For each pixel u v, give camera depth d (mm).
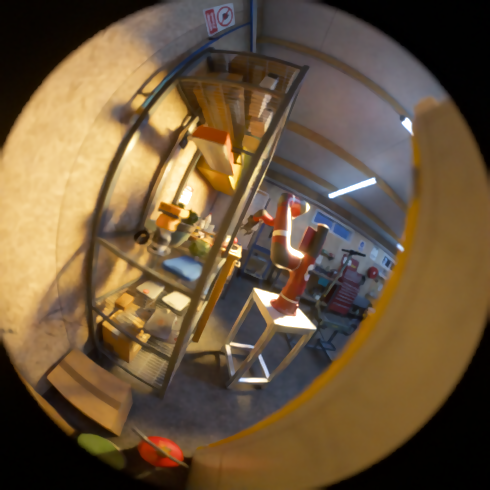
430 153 79
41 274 212
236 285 3036
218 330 1521
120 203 552
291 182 3653
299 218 3750
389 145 1002
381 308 143
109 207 495
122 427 216
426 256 94
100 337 603
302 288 919
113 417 179
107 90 180
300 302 3570
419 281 96
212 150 599
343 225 3714
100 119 241
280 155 2741
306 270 912
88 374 282
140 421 326
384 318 127
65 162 208
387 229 2872
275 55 655
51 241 248
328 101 1000
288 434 118
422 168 103
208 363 1031
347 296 3400
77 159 248
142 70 221
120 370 581
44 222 203
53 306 265
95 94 154
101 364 522
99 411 160
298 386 1011
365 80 451
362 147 1363
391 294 136
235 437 203
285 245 880
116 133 341
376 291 3877
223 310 1963
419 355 53
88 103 157
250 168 405
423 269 95
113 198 497
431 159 80
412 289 102
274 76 402
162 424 378
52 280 267
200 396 696
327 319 1641
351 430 53
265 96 430
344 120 1138
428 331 58
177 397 618
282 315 867
